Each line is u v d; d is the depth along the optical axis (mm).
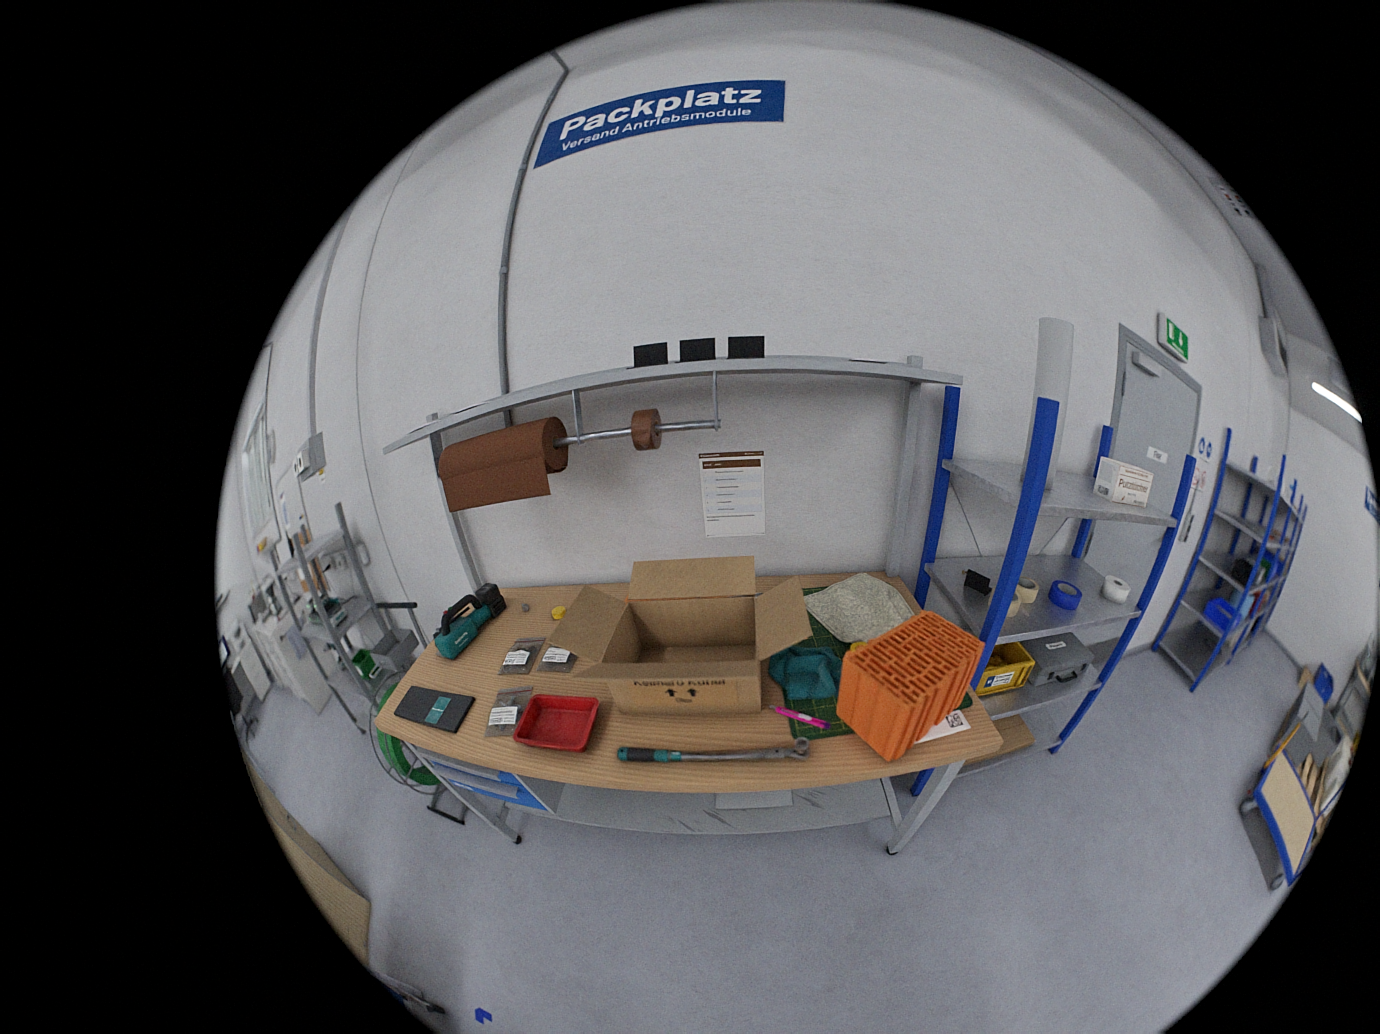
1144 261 670
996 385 1054
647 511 1162
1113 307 850
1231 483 1379
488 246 536
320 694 937
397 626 1217
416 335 606
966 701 787
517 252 599
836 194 682
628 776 602
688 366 680
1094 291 824
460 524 1009
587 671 588
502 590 1175
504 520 1084
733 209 689
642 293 800
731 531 1236
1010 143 462
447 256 476
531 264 645
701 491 1153
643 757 625
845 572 1375
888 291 877
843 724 745
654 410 736
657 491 1132
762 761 662
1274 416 1009
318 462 372
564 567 1220
